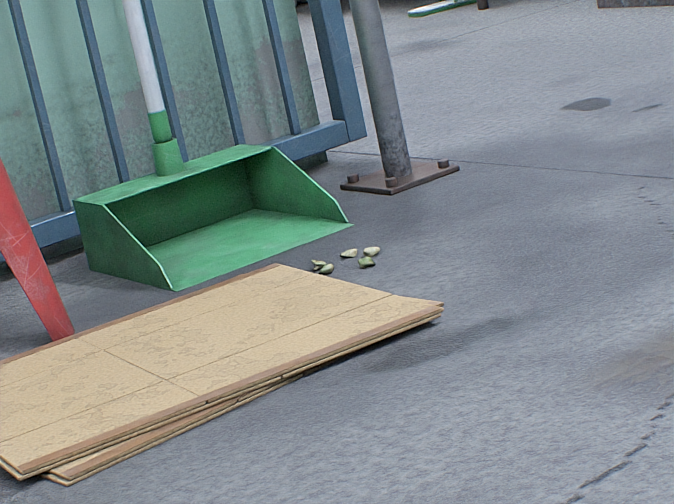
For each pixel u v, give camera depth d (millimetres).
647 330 1303
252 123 2232
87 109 2086
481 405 1221
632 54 2662
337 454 1188
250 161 2051
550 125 2219
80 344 1583
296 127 2214
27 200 2054
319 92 2994
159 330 1569
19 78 2026
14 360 1578
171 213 2016
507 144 2155
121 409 1354
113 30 2093
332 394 1322
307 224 1929
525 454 1109
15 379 1512
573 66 2668
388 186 2014
